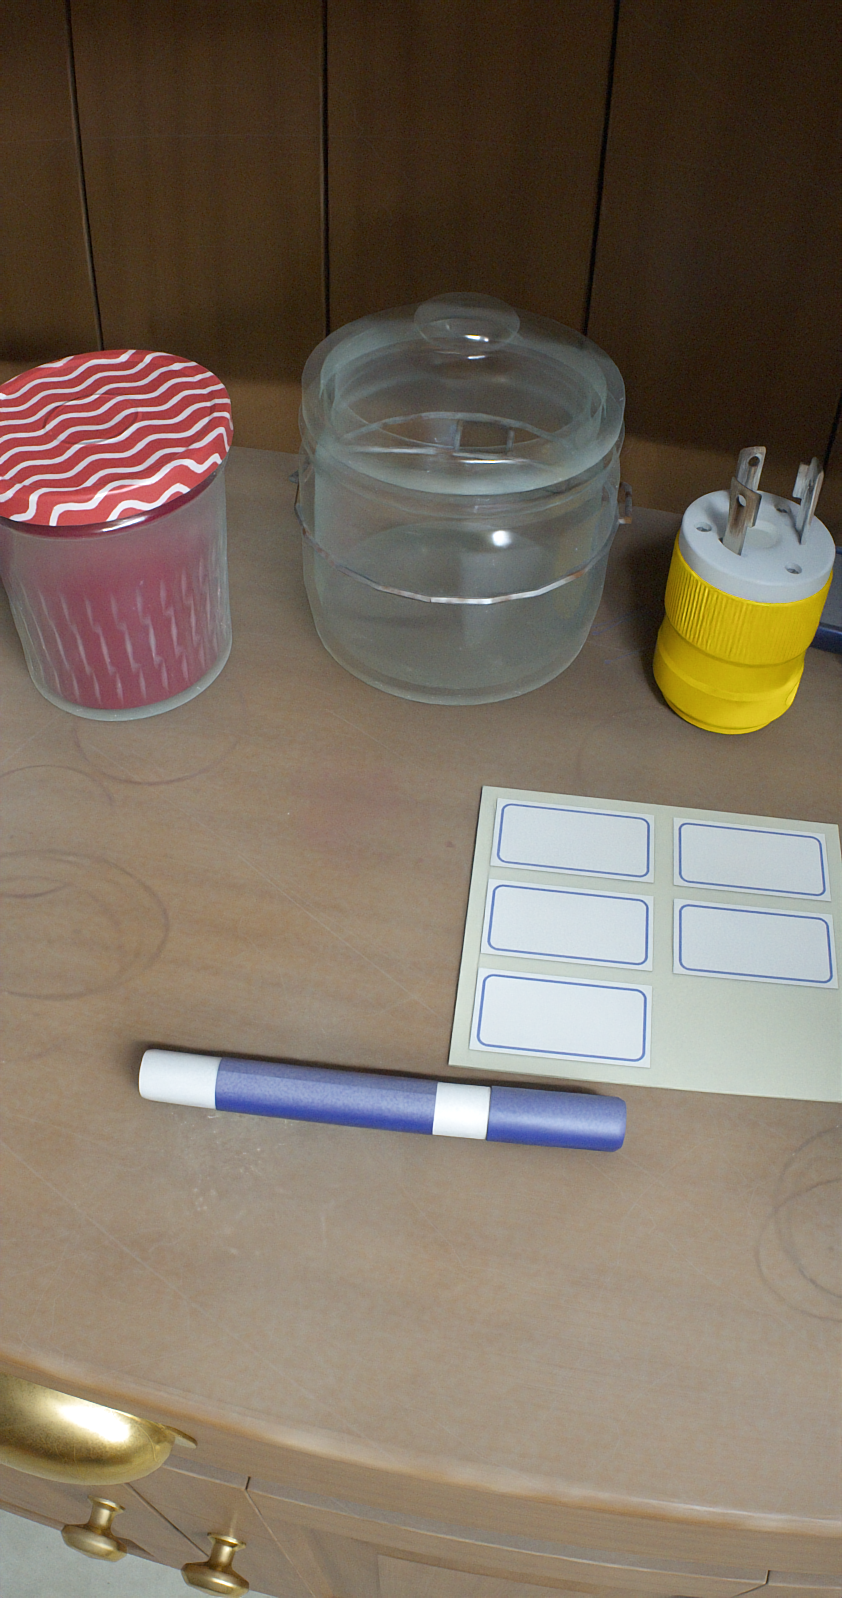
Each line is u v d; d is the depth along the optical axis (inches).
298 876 14.77
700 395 17.77
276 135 15.99
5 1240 11.76
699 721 16.22
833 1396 10.89
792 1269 11.77
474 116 15.24
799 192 14.98
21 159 16.86
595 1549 15.23
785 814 15.54
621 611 17.88
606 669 17.11
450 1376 11.08
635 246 16.22
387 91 15.19
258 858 14.92
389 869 14.86
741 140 14.63
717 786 15.81
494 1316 11.48
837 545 19.11
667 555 18.75
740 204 15.35
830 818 15.52
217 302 18.32
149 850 14.95
